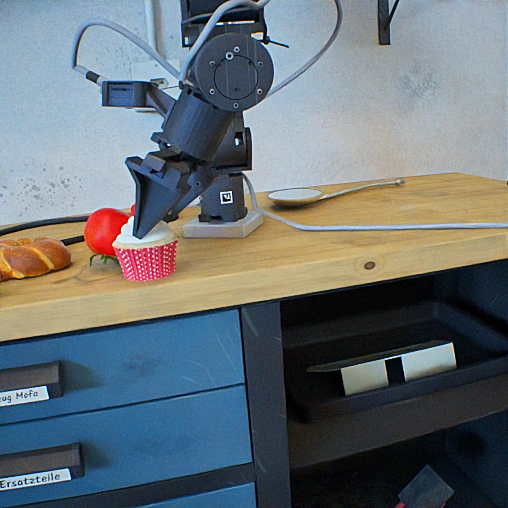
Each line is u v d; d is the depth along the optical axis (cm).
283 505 64.3
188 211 86.2
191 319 53.9
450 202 78.3
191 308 51.3
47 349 50.8
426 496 89.7
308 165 102.3
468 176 103.7
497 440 105.3
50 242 56.8
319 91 98.7
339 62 98.1
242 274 51.7
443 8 100.4
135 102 46.9
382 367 82.1
